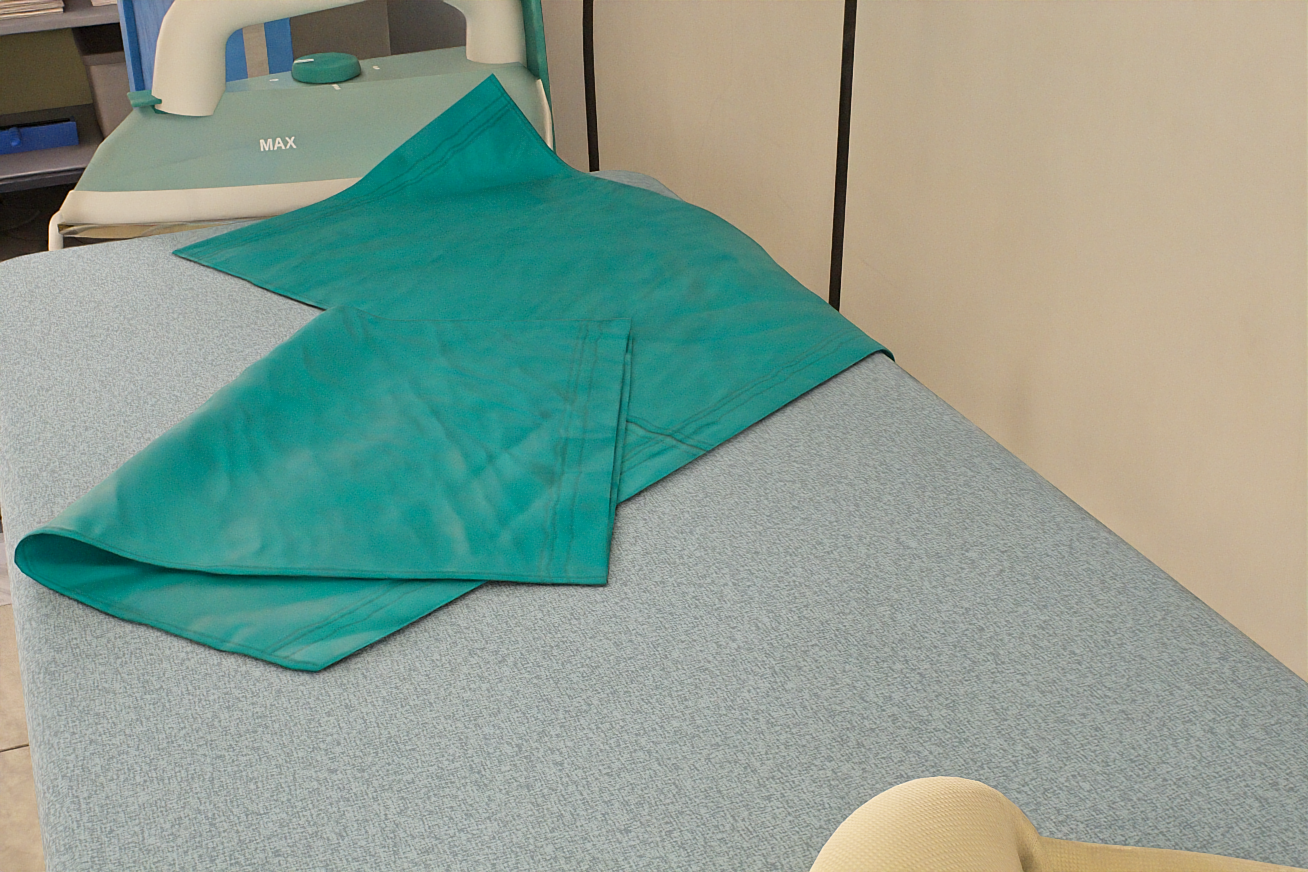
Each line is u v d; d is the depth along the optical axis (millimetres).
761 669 533
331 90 950
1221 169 701
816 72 1029
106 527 591
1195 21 698
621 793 479
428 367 729
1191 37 703
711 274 826
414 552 591
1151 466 786
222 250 868
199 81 924
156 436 684
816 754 494
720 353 743
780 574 583
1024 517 615
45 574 585
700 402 700
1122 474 809
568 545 596
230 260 855
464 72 971
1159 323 760
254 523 611
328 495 625
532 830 465
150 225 943
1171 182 733
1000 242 872
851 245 1030
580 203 923
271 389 692
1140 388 783
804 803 474
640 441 669
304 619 558
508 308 792
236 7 918
